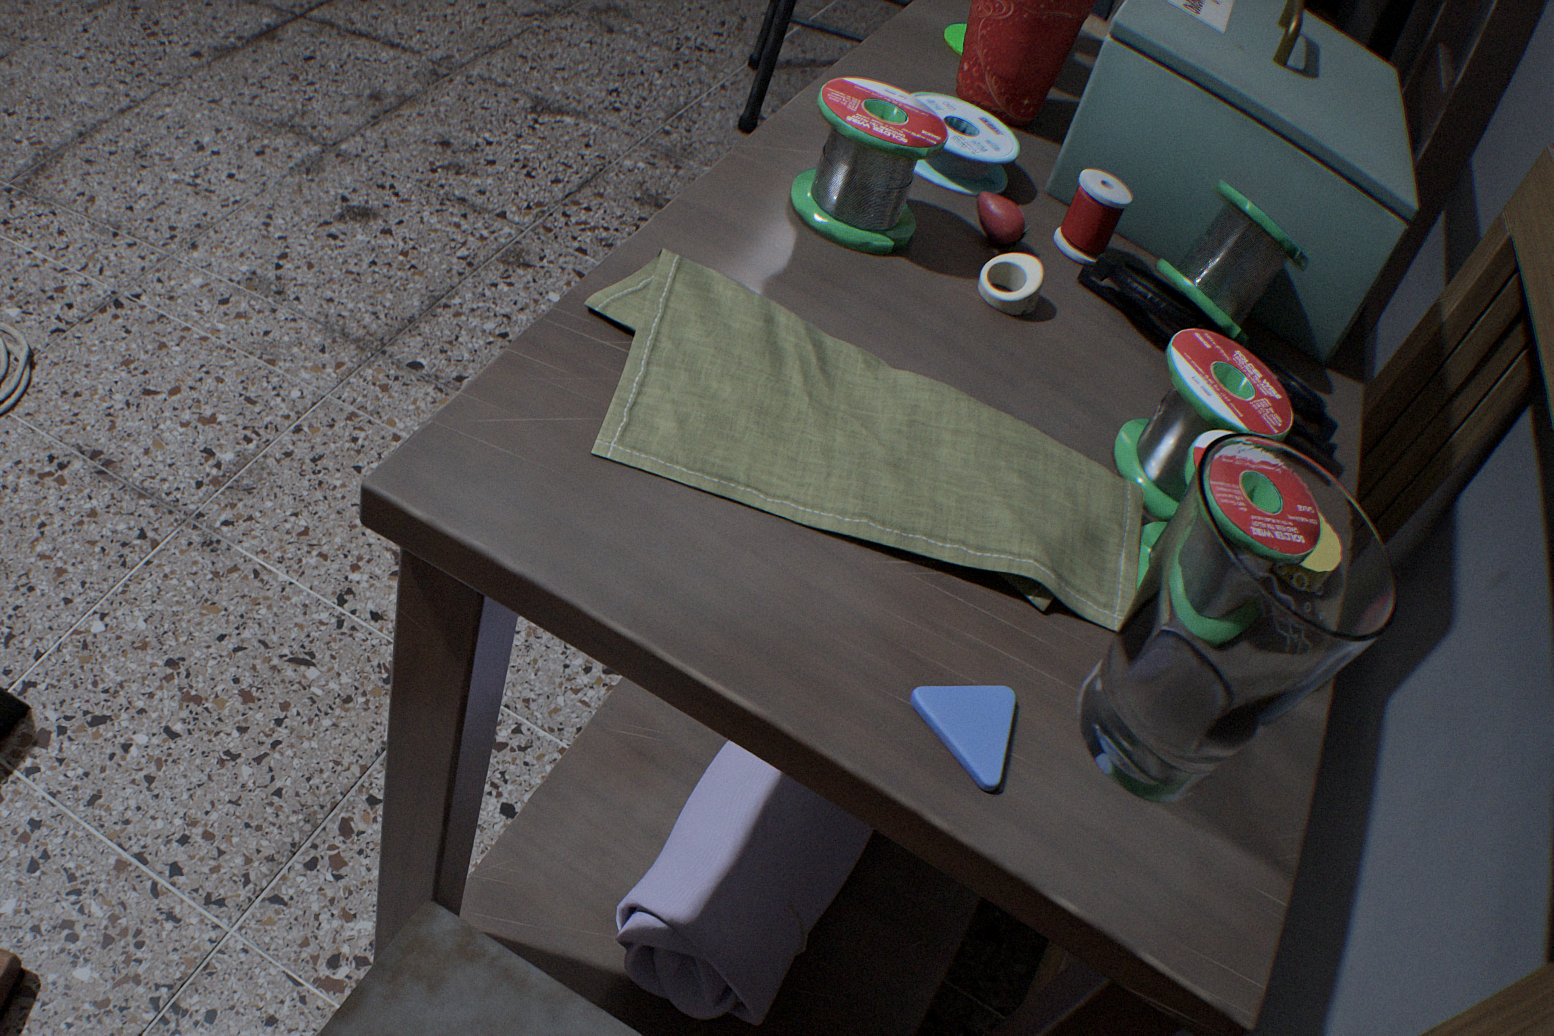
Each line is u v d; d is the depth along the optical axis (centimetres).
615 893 80.7
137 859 103.1
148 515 121.8
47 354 133.2
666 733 87.2
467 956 33.4
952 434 45.0
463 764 56.4
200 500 123.2
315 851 104.7
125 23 176.1
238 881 102.8
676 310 47.3
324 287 141.4
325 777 108.3
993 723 39.0
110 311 137.4
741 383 45.7
